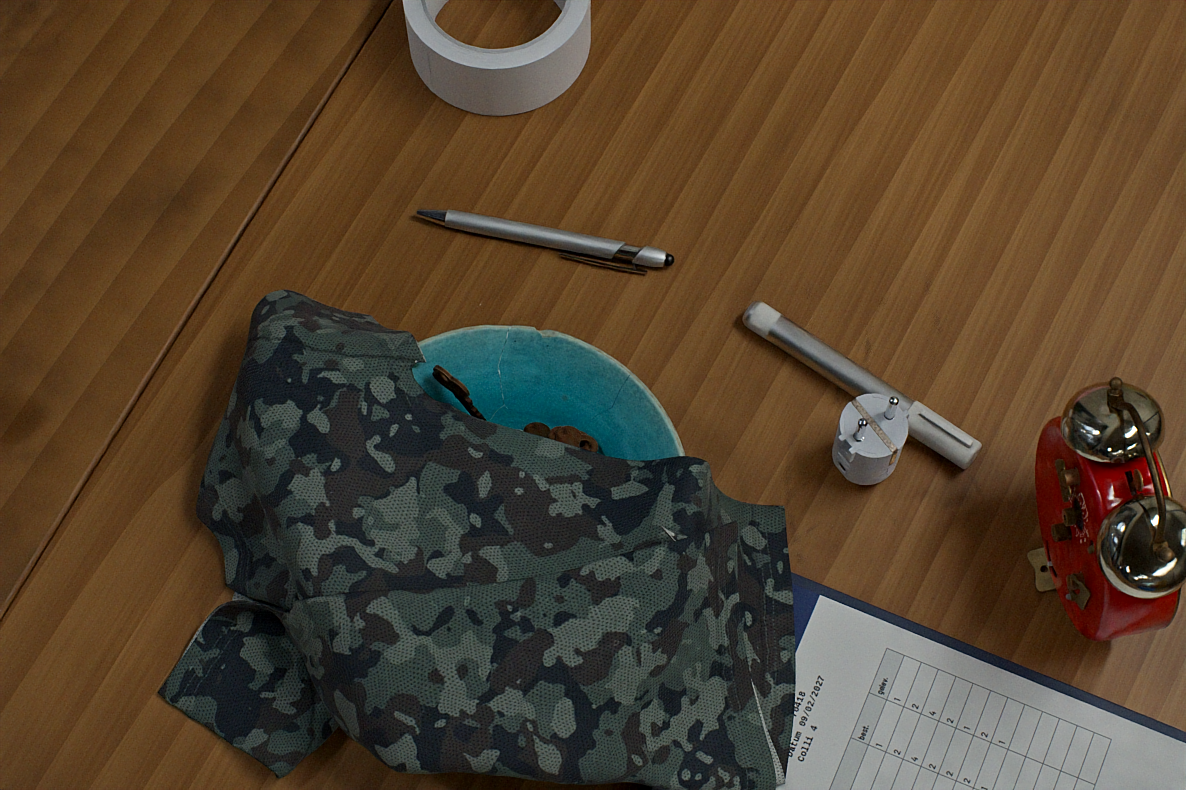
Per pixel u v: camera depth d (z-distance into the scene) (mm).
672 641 969
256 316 1048
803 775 1003
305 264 1112
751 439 1075
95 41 1166
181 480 1063
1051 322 1102
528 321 1100
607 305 1104
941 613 1039
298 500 983
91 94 1152
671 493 988
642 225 1123
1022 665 1029
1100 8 1180
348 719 963
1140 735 1011
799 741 1009
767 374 1089
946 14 1177
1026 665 1029
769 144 1143
